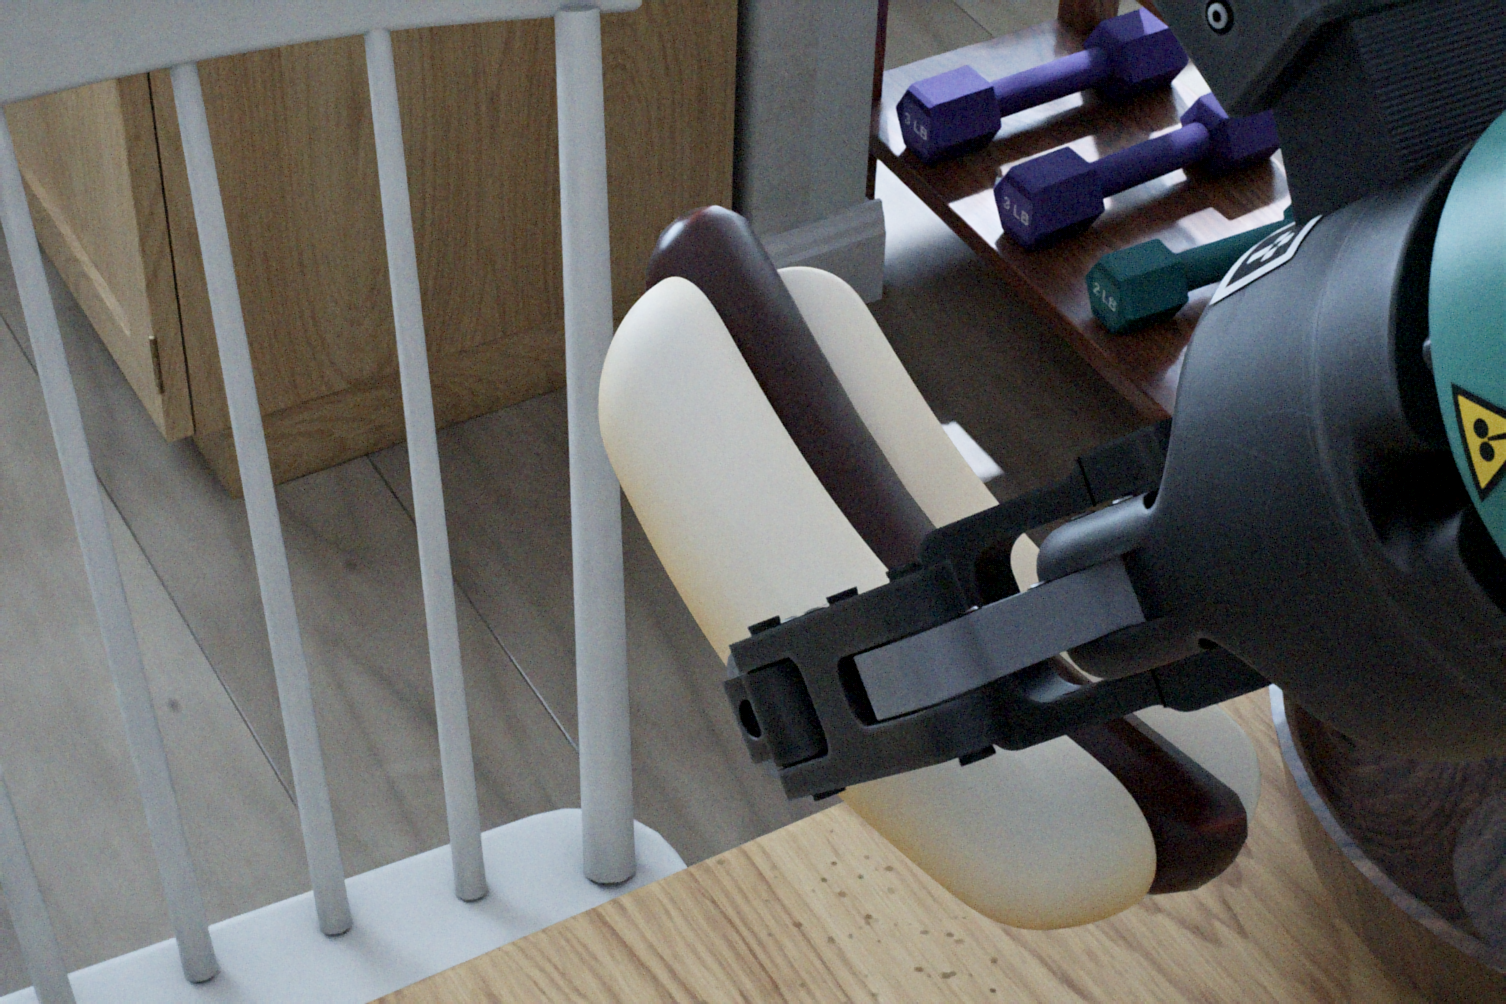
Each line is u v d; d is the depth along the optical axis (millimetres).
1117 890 446
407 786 1852
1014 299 2252
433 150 1958
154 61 1026
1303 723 803
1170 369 2000
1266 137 2156
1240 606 359
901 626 368
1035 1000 796
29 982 1727
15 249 1033
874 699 379
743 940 810
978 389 2167
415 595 1987
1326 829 746
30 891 1114
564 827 1235
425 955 1181
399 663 1936
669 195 2094
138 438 2108
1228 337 361
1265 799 854
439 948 1184
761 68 2059
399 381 2071
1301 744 769
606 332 1110
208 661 1935
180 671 1927
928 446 506
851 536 469
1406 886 807
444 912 1199
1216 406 358
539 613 1975
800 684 410
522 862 1220
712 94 2057
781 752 411
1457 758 367
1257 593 355
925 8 2573
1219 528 357
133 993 1164
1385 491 336
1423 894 808
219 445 2039
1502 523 314
